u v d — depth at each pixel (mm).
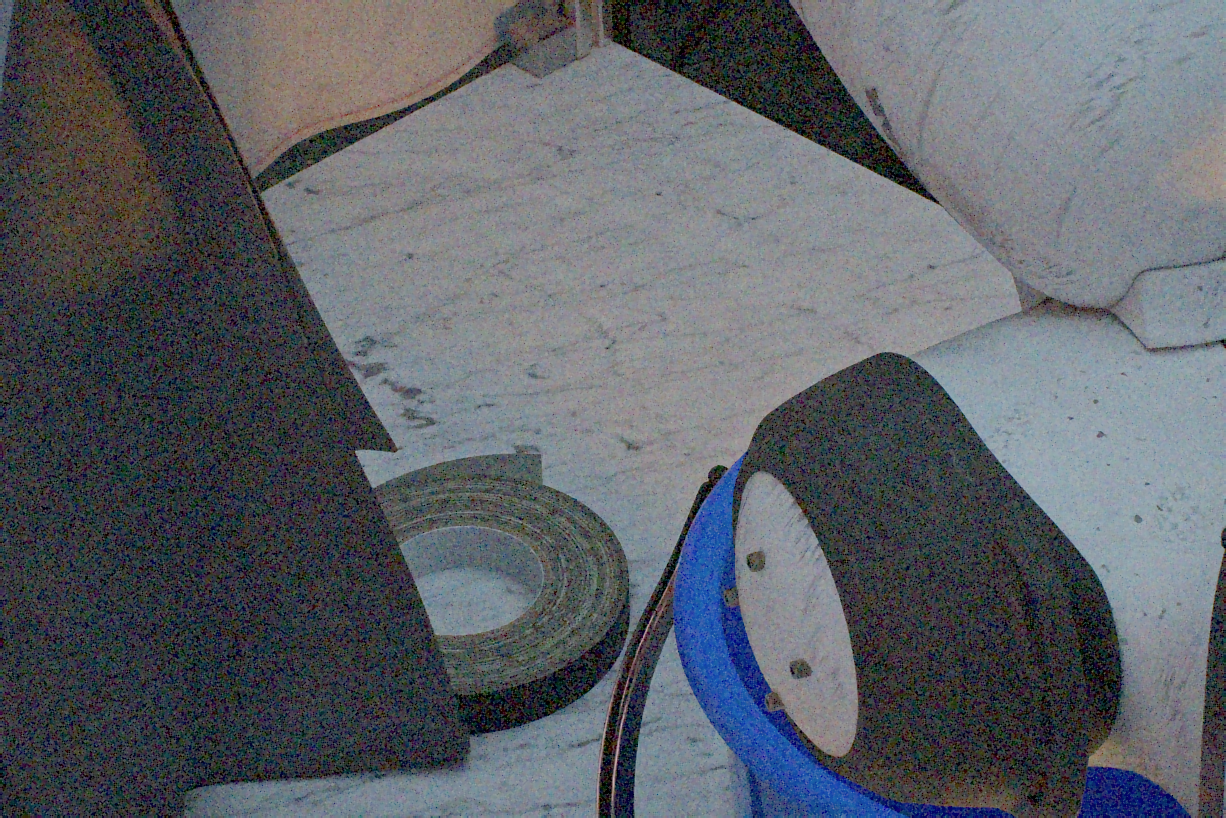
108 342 1207
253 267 1196
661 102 1777
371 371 1577
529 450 1521
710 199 1695
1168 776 652
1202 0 647
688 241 1663
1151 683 644
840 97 3349
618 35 2932
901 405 671
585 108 1774
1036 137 654
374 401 1556
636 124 1759
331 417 1224
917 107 683
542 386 1563
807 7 722
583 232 1673
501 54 3441
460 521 1439
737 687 994
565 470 1508
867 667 659
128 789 1280
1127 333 684
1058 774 649
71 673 1259
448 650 1368
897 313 1605
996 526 648
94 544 1240
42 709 1268
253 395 1246
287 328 1204
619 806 1113
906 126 691
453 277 1642
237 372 1240
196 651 1297
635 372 1570
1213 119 647
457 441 1528
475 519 1440
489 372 1573
